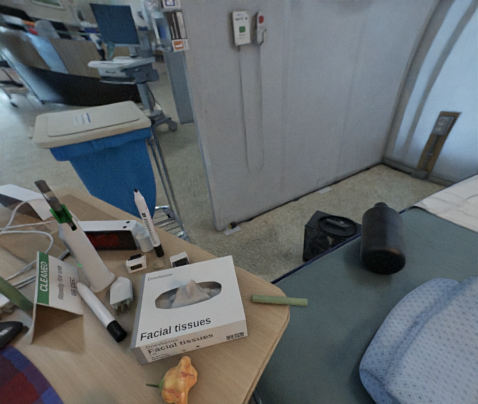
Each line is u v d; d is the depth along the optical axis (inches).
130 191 55.90
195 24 46.84
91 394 13.56
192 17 46.16
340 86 70.83
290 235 70.51
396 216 25.72
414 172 89.42
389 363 16.86
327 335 20.19
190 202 86.98
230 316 14.04
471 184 34.38
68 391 13.86
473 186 34.02
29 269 20.56
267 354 14.16
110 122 47.71
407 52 77.36
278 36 55.44
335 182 89.37
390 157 95.21
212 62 51.24
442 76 75.70
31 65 197.12
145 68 119.98
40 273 16.70
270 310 16.04
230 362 13.86
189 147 124.76
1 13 247.74
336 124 77.21
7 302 17.87
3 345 16.01
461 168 78.70
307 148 76.05
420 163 86.74
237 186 69.62
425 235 27.88
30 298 18.43
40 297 15.32
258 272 61.24
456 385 16.52
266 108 62.42
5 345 16.10
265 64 56.96
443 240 27.20
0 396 14.44
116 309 16.62
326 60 64.56
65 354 15.17
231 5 48.40
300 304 15.90
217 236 72.37
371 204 78.84
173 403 12.75
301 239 68.99
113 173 51.76
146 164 54.00
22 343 16.12
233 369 13.58
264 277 59.97
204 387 13.08
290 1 53.39
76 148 44.84
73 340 15.69
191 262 19.67
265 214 78.70
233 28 49.56
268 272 61.03
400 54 76.39
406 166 90.75
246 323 15.49
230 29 50.11
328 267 25.36
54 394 13.88
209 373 13.53
